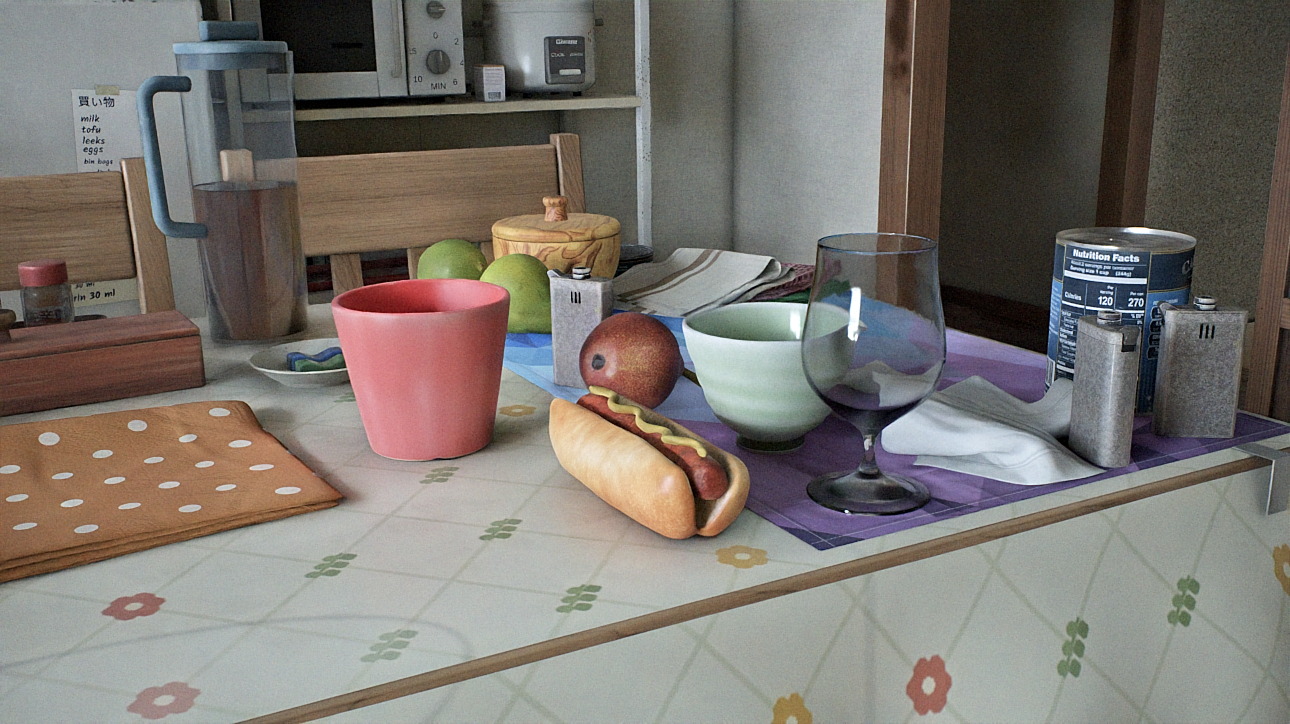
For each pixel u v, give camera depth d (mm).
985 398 838
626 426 673
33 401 858
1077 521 673
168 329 900
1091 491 686
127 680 498
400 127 2894
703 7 3208
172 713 473
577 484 708
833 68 2920
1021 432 711
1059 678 658
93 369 874
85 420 775
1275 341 2028
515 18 2605
